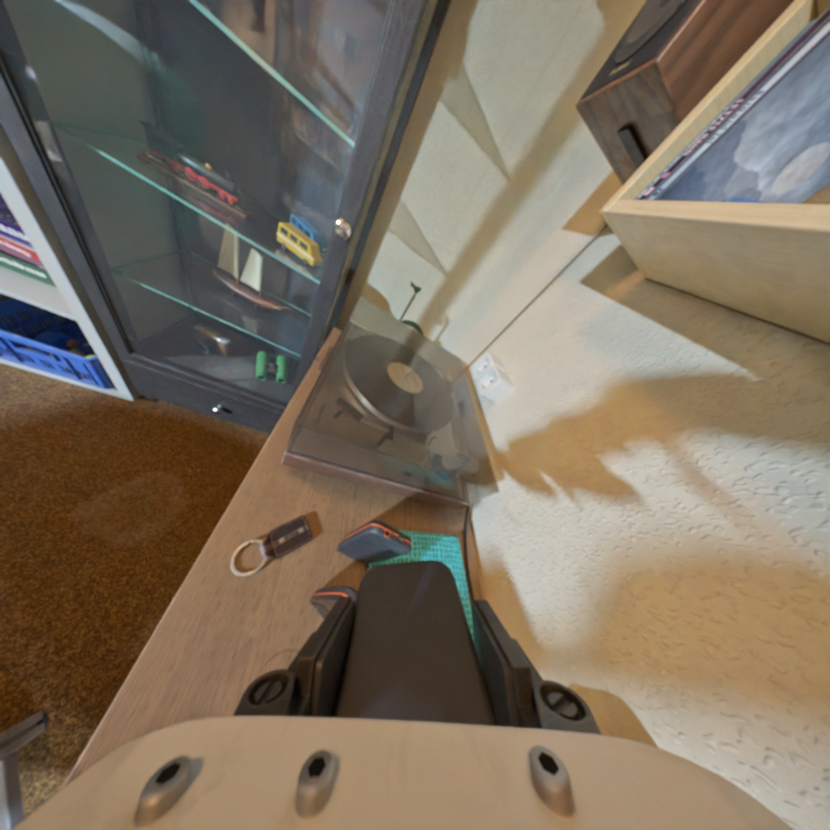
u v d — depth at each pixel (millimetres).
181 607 194
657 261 274
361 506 337
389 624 89
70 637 528
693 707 181
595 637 244
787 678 156
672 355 276
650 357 295
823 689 146
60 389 774
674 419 253
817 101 181
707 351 251
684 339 272
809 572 162
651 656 208
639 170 250
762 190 220
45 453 672
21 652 489
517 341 541
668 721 189
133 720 155
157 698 164
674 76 217
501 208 697
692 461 230
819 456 175
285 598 232
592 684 233
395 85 326
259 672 195
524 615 311
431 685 71
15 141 376
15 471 624
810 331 190
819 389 185
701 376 247
